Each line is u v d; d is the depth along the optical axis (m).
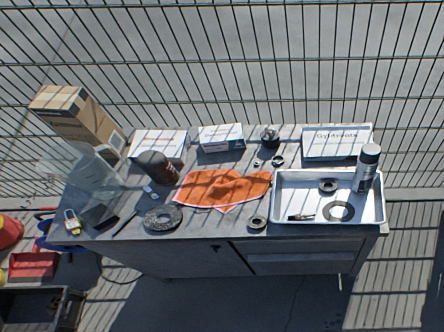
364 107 2.500
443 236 2.004
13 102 2.531
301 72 2.680
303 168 1.191
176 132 1.208
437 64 2.722
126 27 2.956
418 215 2.071
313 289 1.855
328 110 2.486
